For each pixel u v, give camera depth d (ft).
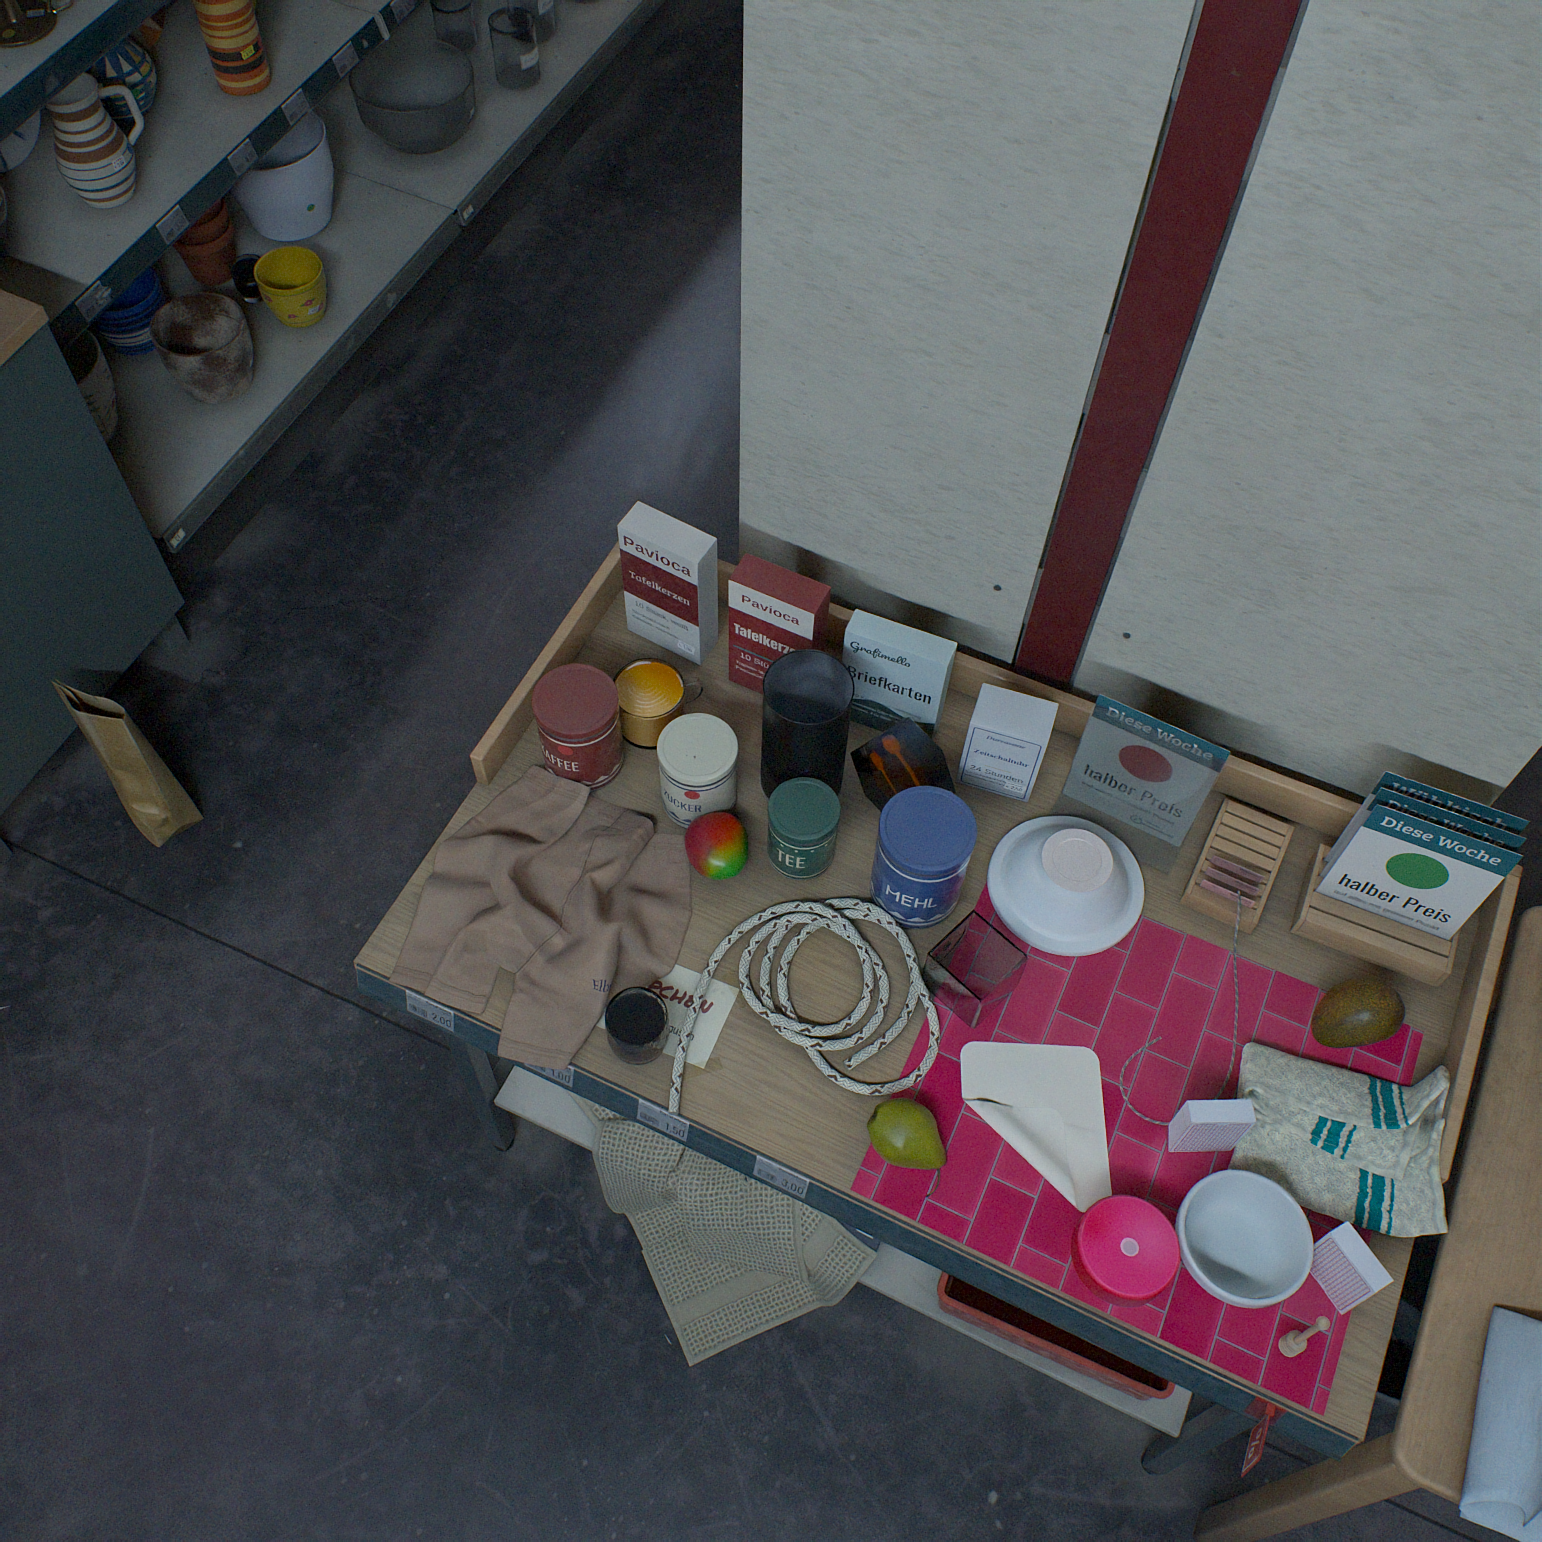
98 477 7.815
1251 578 5.243
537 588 9.520
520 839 5.741
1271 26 3.746
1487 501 4.578
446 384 10.409
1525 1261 5.026
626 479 10.014
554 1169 7.611
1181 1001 5.503
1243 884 5.610
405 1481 6.867
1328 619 5.240
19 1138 7.626
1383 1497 5.056
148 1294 7.255
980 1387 7.139
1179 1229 4.854
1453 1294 4.965
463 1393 7.065
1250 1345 4.894
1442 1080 5.095
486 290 10.900
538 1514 6.813
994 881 5.689
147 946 8.184
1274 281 4.305
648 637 6.271
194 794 8.679
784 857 5.591
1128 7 3.867
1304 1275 4.785
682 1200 6.838
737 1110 5.246
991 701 5.653
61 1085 7.774
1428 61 3.647
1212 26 3.810
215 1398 7.025
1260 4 3.715
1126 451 5.031
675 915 5.597
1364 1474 4.976
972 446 5.318
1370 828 5.232
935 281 4.824
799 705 5.775
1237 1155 5.144
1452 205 3.905
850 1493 6.891
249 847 8.511
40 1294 7.240
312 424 9.941
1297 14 3.764
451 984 5.398
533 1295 7.297
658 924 5.569
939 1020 5.436
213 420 9.345
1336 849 5.619
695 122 11.948
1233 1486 6.950
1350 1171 5.144
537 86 11.142
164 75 8.987
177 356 8.992
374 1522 6.777
